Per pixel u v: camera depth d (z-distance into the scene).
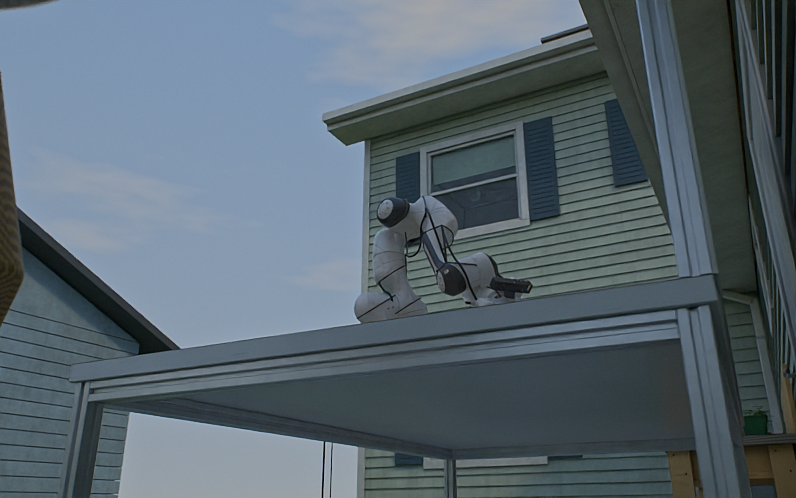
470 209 10.744
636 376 1.268
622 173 7.168
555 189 7.481
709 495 0.758
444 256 1.945
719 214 4.609
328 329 1.047
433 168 8.496
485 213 10.592
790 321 2.460
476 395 1.461
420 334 0.973
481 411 1.698
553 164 7.590
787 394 2.710
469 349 0.953
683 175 0.885
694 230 0.848
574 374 1.244
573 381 1.312
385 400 1.516
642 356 1.102
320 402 1.536
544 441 2.456
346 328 1.033
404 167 8.560
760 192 2.653
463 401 1.540
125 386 1.230
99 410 1.269
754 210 4.027
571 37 7.360
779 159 1.712
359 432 2.114
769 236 2.590
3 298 0.576
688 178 0.872
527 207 7.585
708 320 0.816
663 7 0.966
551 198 7.464
